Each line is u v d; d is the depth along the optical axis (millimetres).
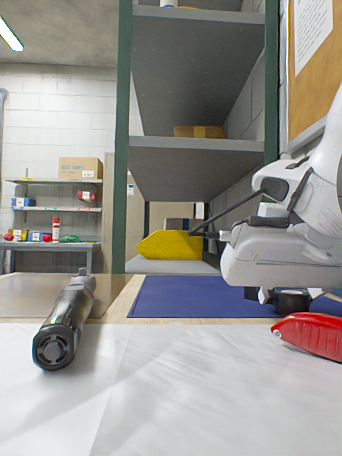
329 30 522
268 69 782
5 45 2891
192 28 811
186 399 162
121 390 170
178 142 766
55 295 435
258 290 412
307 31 604
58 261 3176
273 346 244
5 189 3158
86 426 137
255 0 1020
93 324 297
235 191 1272
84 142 3221
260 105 950
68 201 3196
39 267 3162
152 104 1293
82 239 3172
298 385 179
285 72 699
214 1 1190
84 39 2780
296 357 222
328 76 524
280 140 779
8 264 3143
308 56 598
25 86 3196
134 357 217
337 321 212
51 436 129
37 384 174
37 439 127
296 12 658
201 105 1293
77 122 3221
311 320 221
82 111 3227
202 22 787
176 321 318
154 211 2787
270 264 303
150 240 1173
